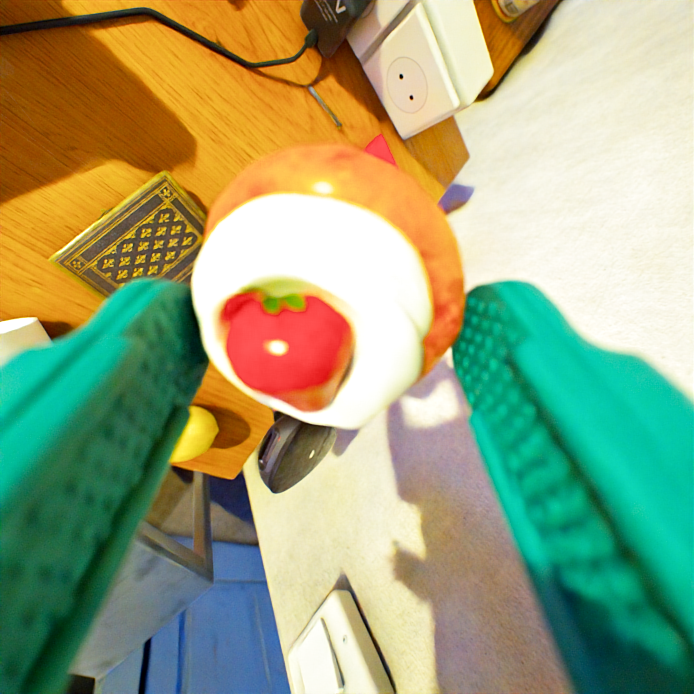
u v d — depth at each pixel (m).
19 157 0.201
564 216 0.310
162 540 0.409
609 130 0.329
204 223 0.252
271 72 0.255
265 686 1.118
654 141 0.282
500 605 0.184
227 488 1.468
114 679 0.845
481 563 0.202
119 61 0.209
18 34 0.184
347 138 0.307
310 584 0.287
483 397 0.057
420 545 0.236
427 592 0.215
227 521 1.540
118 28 0.204
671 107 0.289
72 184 0.218
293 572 0.308
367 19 0.239
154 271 0.246
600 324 0.230
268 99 0.261
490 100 0.584
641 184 0.268
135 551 0.366
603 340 0.223
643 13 0.396
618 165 0.296
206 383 0.321
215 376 0.323
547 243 0.307
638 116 0.311
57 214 0.220
